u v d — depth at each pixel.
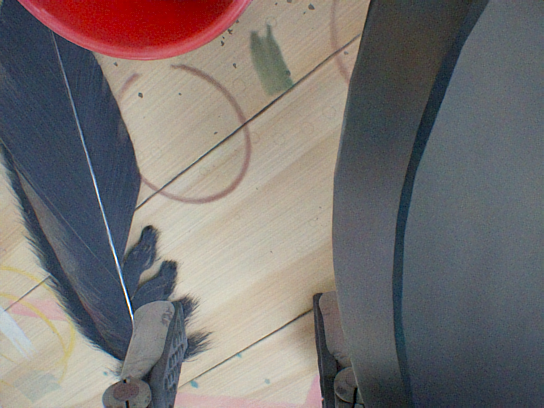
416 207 0.087
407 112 0.085
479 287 0.089
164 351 0.238
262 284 0.444
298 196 0.414
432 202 0.087
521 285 0.087
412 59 0.084
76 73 0.419
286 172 0.410
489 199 0.084
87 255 0.469
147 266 0.459
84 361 0.510
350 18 0.367
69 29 0.298
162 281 0.461
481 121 0.081
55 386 0.527
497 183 0.083
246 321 0.458
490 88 0.079
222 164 0.419
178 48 0.288
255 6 0.378
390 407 0.104
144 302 0.470
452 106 0.082
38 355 0.520
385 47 0.087
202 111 0.410
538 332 0.089
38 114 0.438
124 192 0.442
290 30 0.378
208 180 0.426
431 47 0.081
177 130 0.419
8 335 0.520
